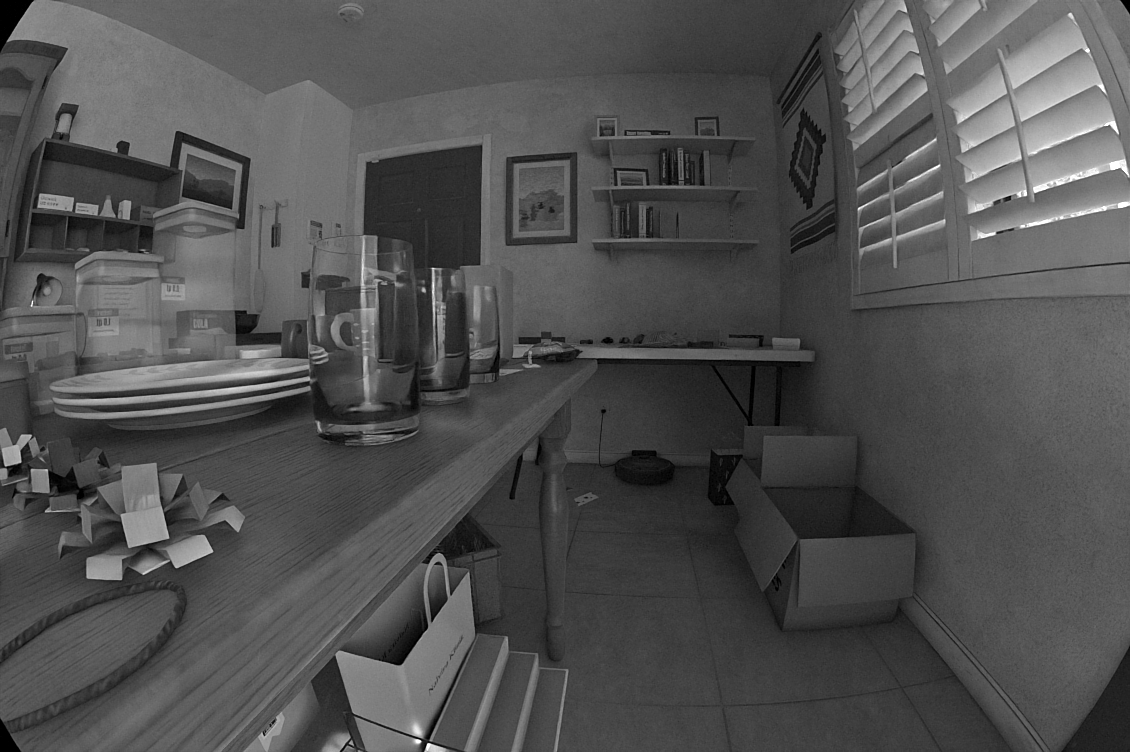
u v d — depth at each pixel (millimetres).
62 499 98
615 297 2624
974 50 644
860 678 854
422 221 2724
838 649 978
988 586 740
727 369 2587
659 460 2507
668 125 2450
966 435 903
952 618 849
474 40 2050
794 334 2262
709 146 2299
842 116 1412
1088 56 280
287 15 1531
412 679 665
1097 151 372
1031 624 565
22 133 576
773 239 2456
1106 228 397
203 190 1907
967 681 710
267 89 2173
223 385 275
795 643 1033
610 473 2560
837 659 941
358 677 651
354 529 139
